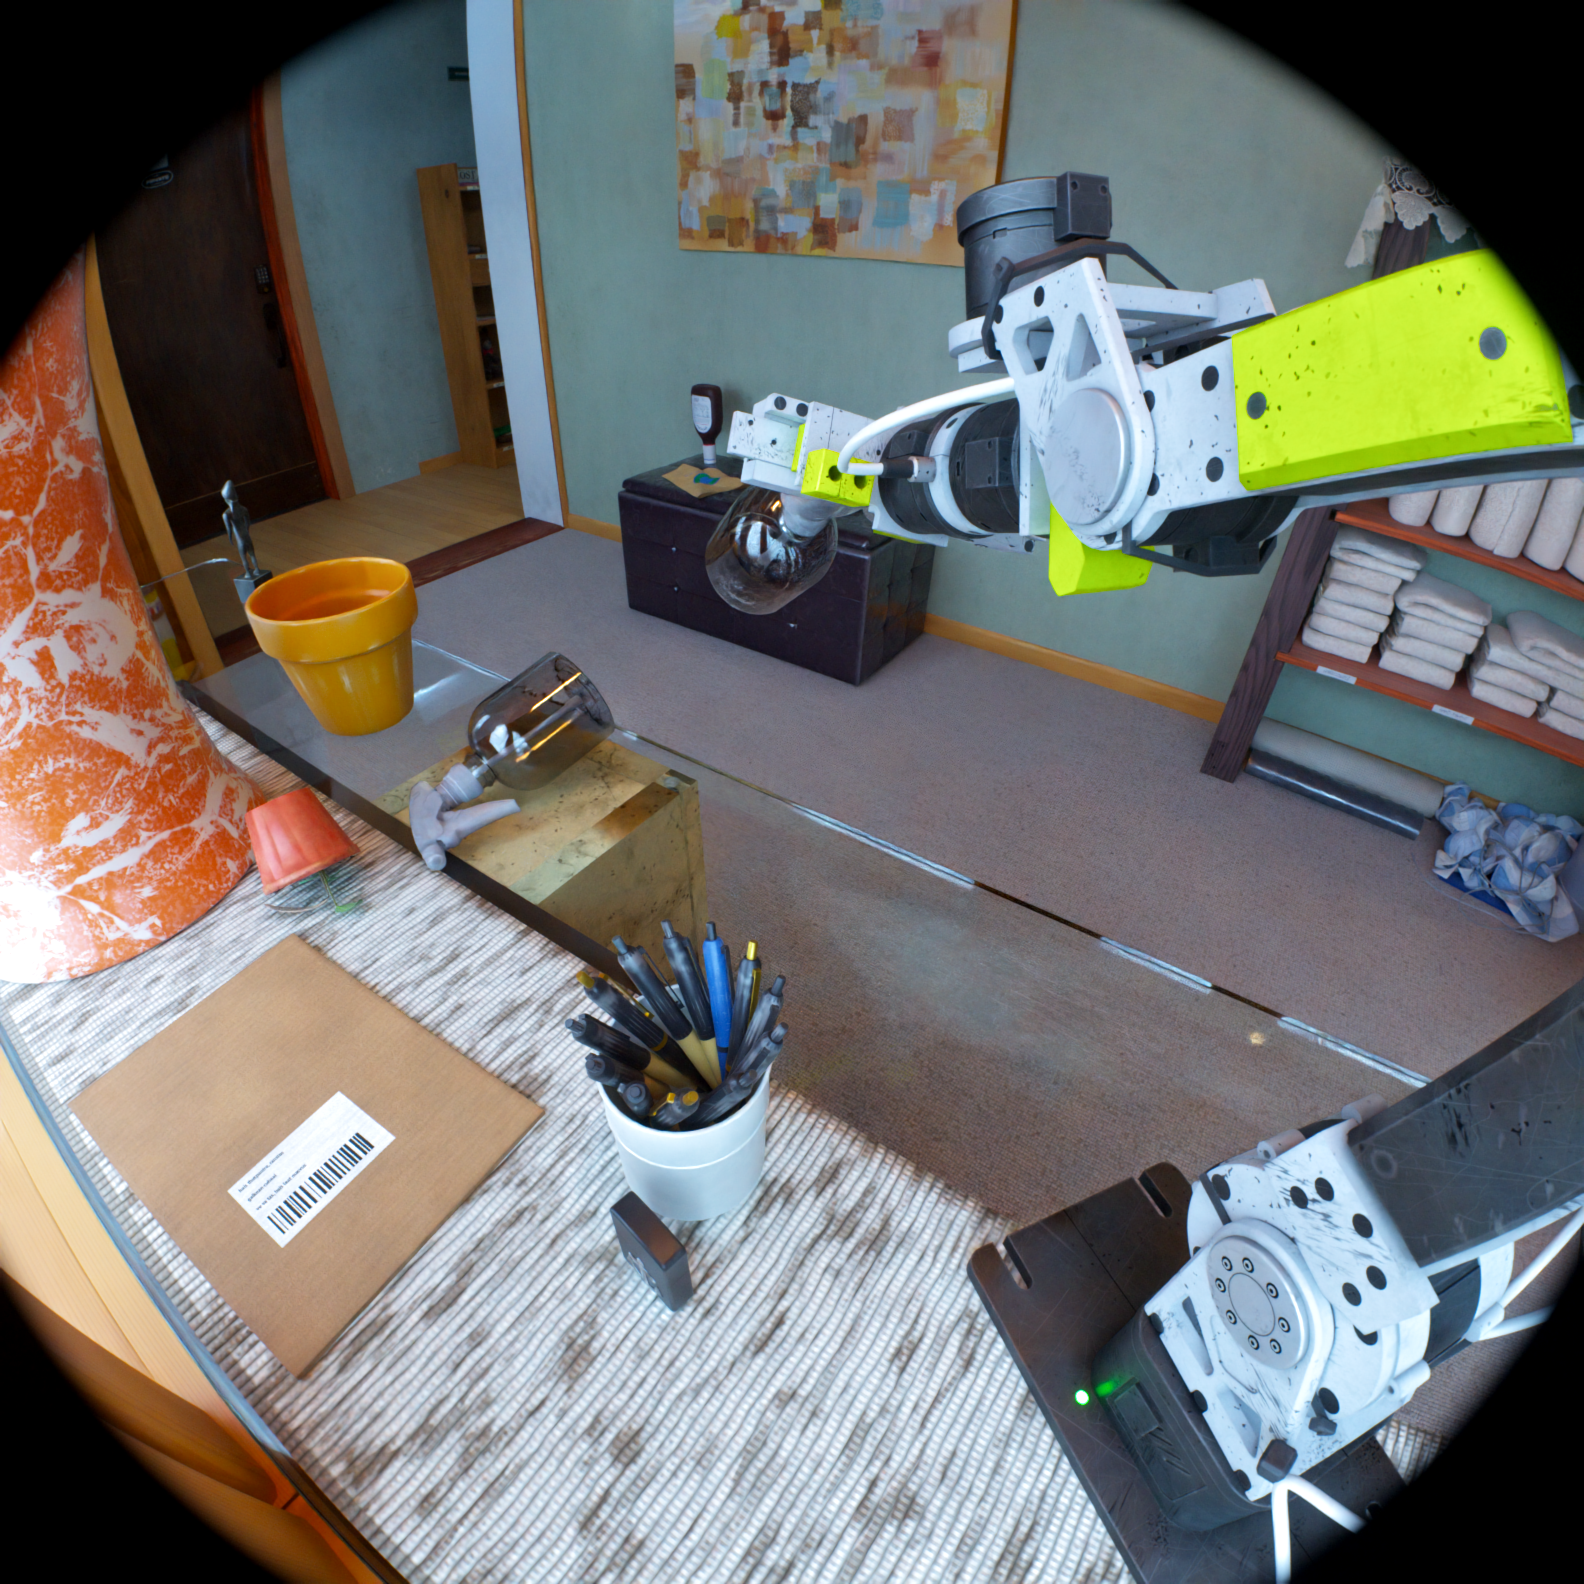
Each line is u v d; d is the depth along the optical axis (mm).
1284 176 1471
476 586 2839
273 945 509
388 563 704
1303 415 166
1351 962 1523
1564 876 1628
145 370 2792
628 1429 309
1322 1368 202
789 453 400
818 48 1801
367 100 2912
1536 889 1607
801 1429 311
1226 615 2070
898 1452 305
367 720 697
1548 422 114
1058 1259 359
